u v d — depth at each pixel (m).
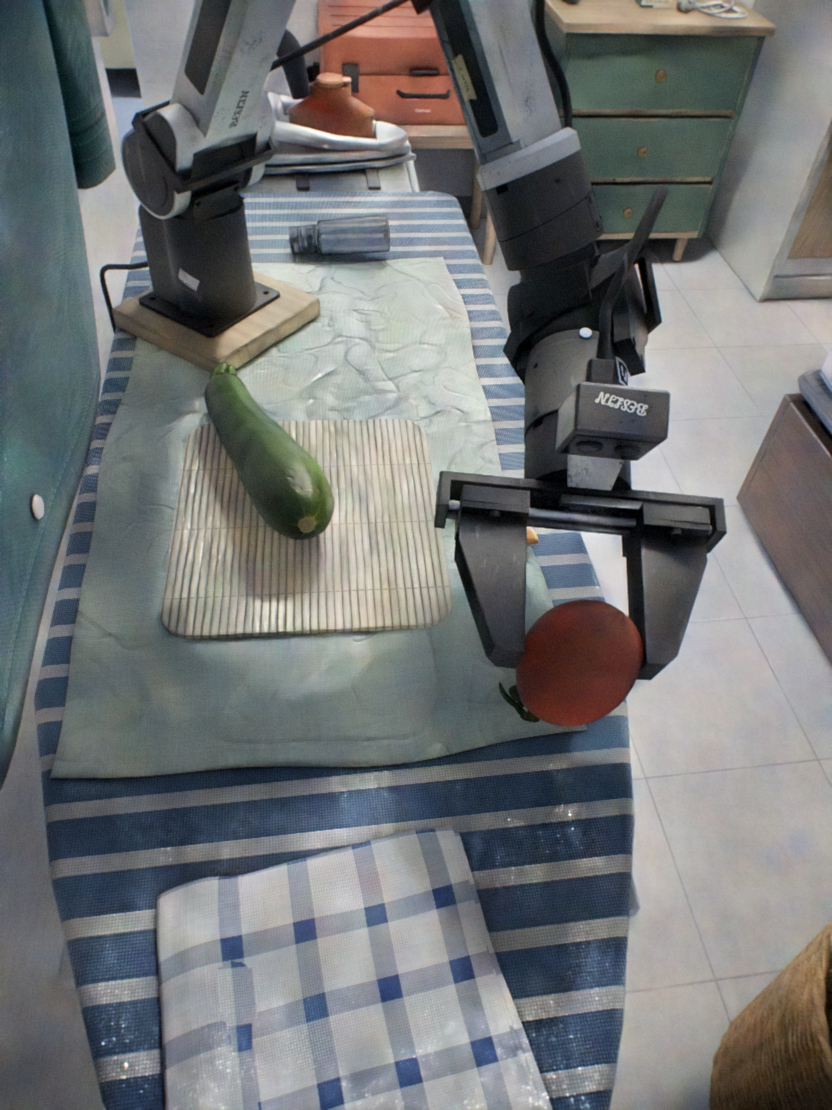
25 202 0.308
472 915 0.383
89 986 0.360
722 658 1.594
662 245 2.780
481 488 0.401
